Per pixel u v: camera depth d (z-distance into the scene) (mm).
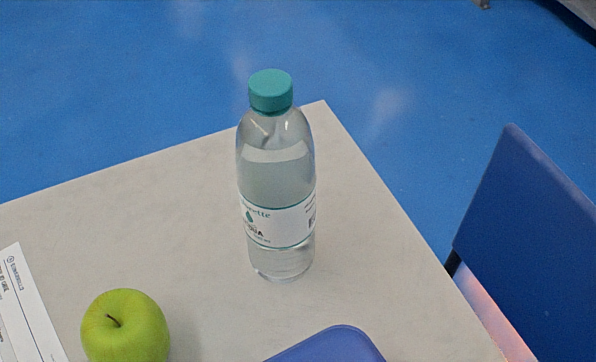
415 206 1517
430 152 1654
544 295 539
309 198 438
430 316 488
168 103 1849
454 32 2090
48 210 587
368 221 564
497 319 1272
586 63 1955
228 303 505
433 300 499
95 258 543
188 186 604
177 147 645
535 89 1848
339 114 1780
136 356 414
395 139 1696
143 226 569
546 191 508
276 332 484
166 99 1864
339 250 541
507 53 1994
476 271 639
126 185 608
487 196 592
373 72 1924
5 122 1828
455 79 1889
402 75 1909
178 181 609
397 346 470
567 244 496
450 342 470
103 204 590
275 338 480
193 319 495
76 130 1779
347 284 515
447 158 1635
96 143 1732
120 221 574
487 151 1650
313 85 1884
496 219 587
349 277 520
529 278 556
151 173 619
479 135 1698
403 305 497
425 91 1848
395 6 2226
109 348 407
